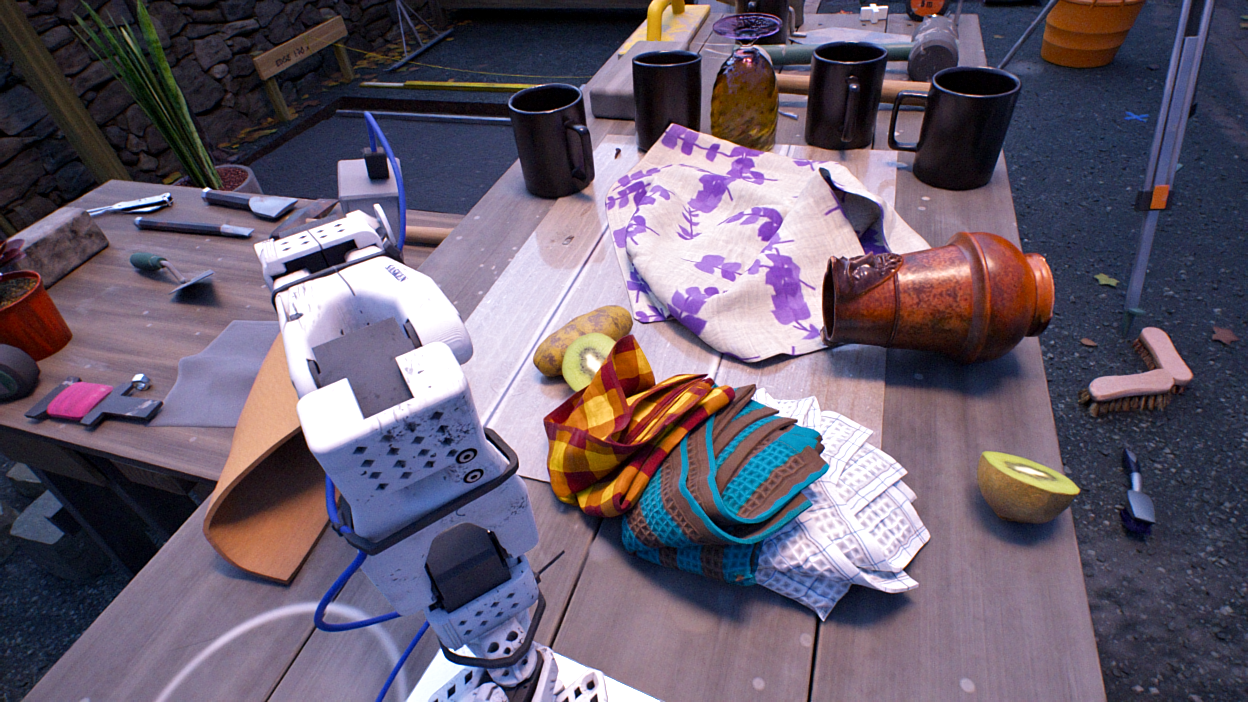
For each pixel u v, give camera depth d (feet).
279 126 11.236
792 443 1.371
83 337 3.153
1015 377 1.752
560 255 2.351
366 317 0.893
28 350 2.990
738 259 2.133
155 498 3.896
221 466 2.468
